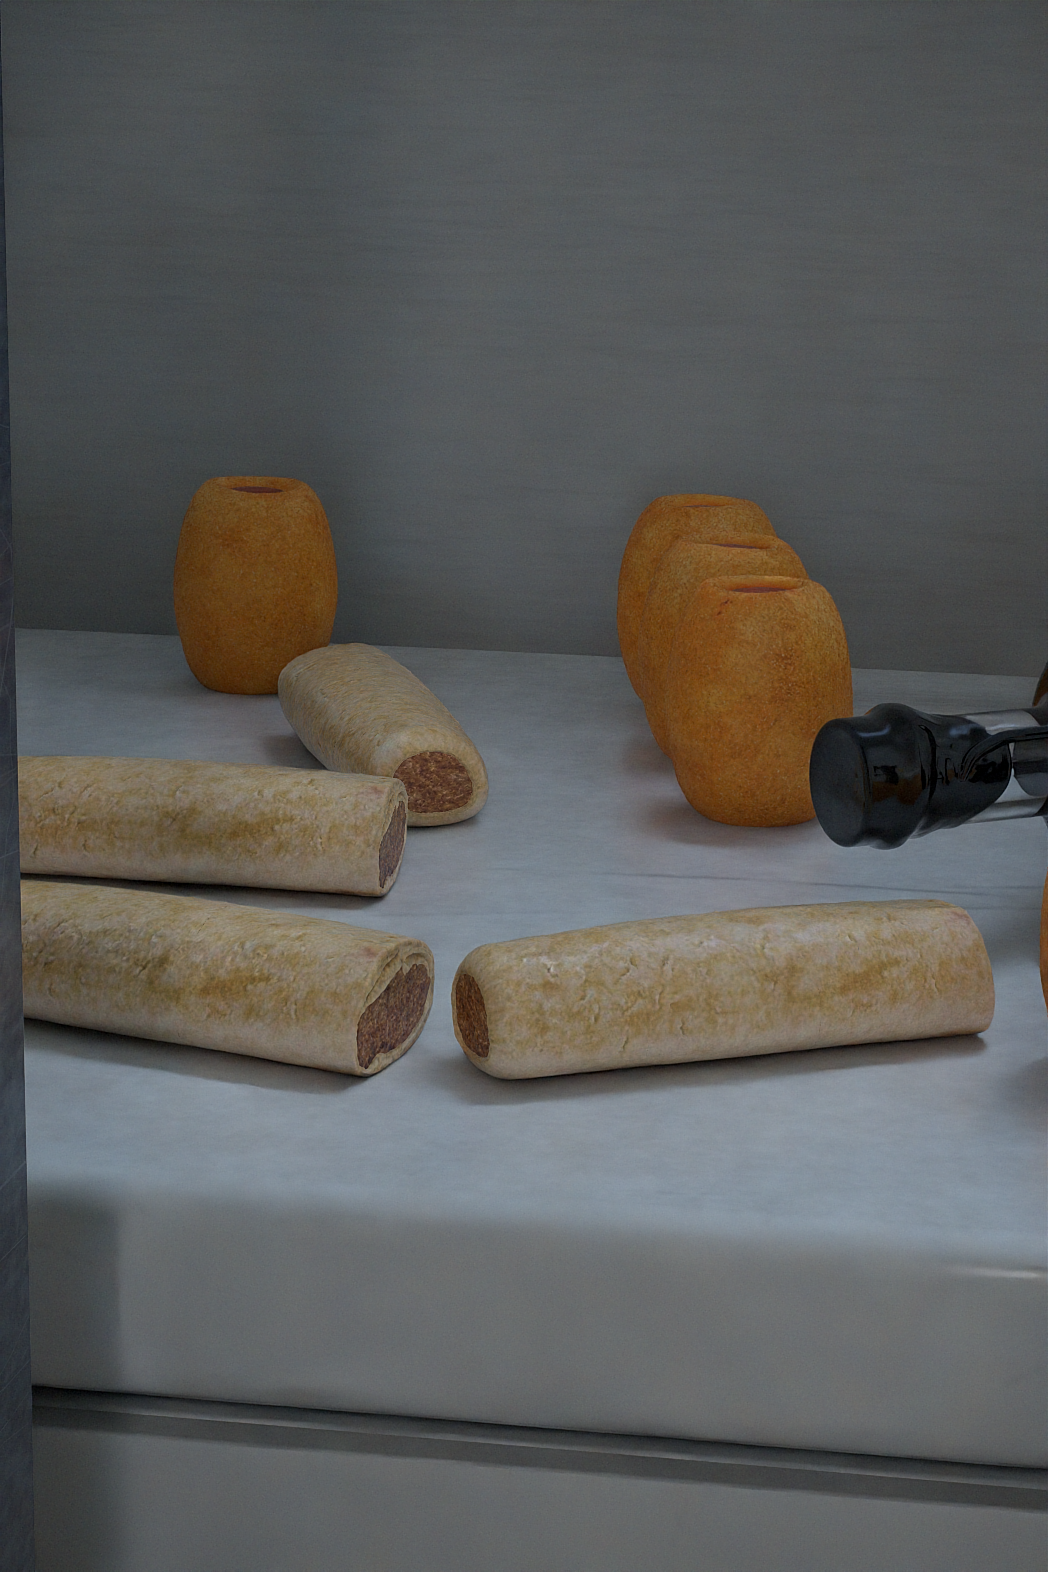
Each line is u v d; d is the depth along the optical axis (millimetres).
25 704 1441
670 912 1169
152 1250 929
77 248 1640
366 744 1267
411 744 1254
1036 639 1610
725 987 1010
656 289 1601
